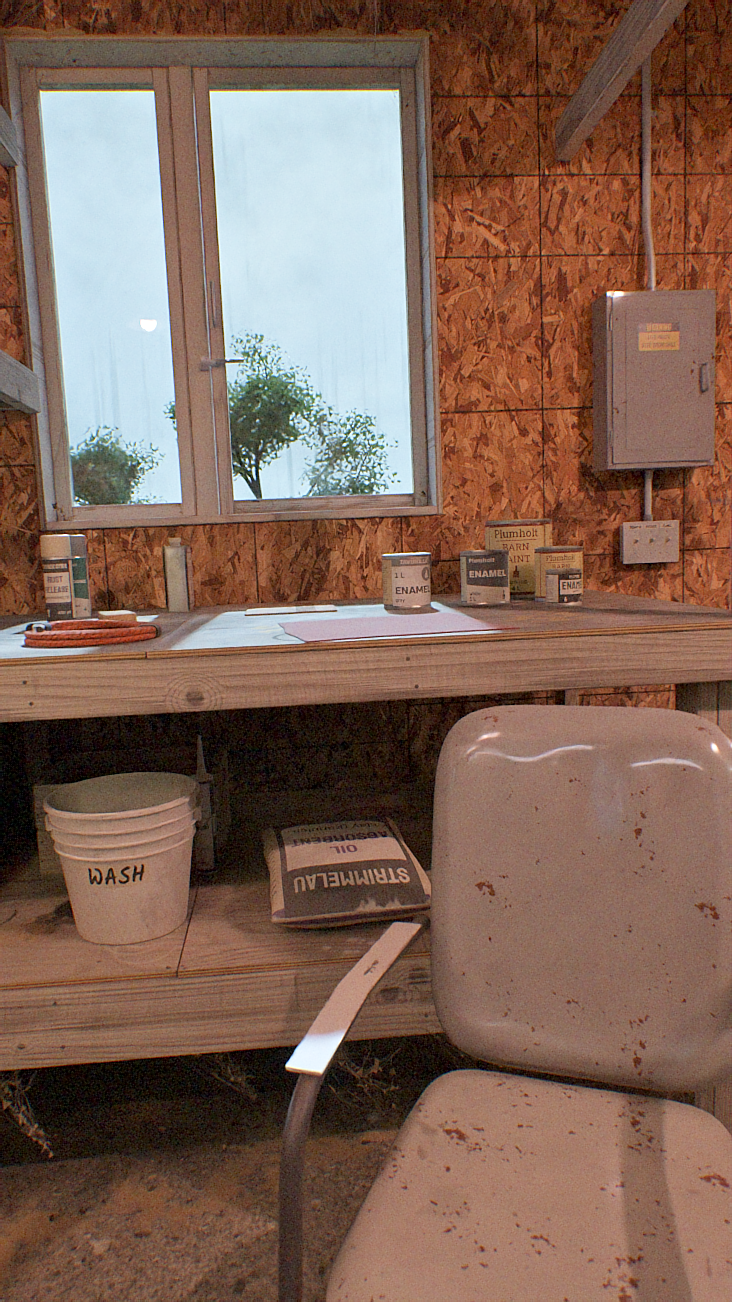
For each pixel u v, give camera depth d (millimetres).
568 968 1240
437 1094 1180
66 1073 1961
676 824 1204
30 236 2340
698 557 2514
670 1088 1206
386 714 2495
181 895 1611
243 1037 1482
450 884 1293
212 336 2433
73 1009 1451
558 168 2349
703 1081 1177
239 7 2235
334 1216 1511
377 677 1412
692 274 2413
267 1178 1609
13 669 1363
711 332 2323
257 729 2470
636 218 2382
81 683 1374
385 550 2437
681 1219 938
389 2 2263
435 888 1319
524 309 2387
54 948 1557
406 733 2507
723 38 2342
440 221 2341
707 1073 1163
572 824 1256
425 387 2508
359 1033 1498
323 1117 1773
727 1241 897
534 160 2341
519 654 1426
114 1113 1814
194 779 1686
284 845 1729
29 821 2308
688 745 1207
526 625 1511
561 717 1290
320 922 1536
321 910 1527
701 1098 1612
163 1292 1371
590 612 1701
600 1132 1100
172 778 1735
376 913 1545
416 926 1283
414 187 2428
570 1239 915
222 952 1514
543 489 2453
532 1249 902
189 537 2389
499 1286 850
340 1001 1043
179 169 2371
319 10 2251
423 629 1505
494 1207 959
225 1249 1450
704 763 1196
